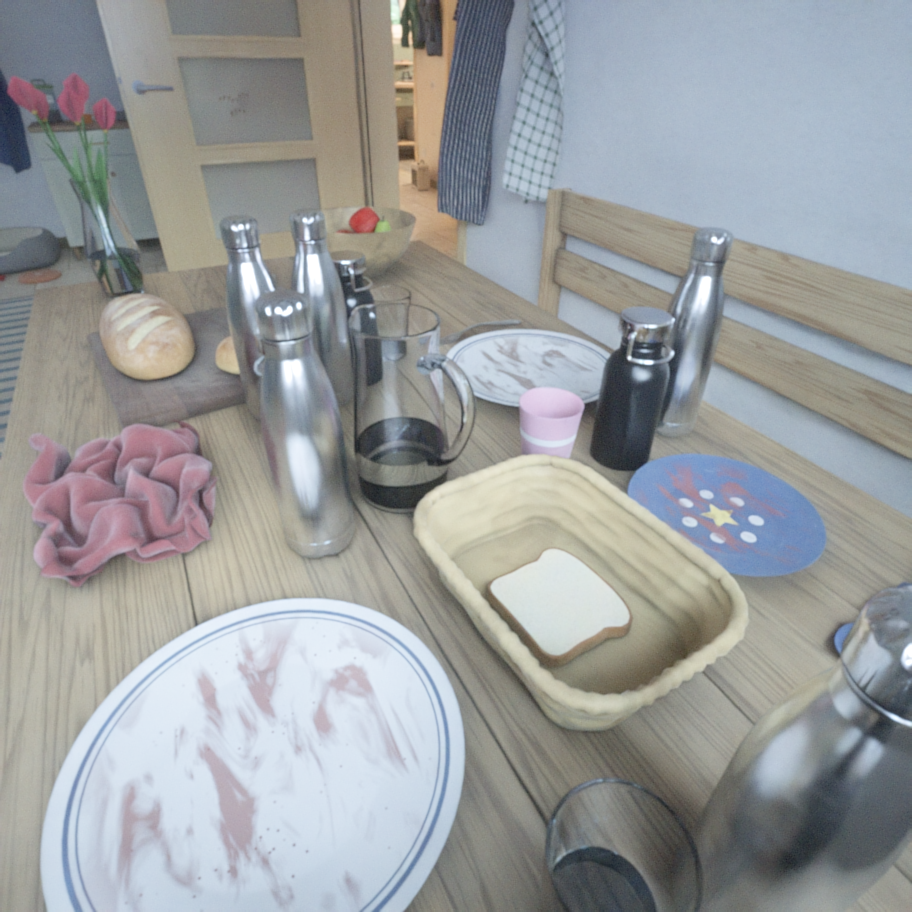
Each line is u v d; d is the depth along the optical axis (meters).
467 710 0.443
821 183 1.048
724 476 0.675
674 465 0.685
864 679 0.203
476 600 0.432
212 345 0.945
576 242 1.684
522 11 1.624
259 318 0.442
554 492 0.598
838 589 0.549
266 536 0.600
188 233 2.682
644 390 0.638
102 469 0.638
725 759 0.414
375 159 2.909
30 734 0.422
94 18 3.603
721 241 0.624
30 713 0.435
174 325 0.852
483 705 0.447
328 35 2.545
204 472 0.590
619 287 1.510
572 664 0.471
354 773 0.395
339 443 0.516
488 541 0.589
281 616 0.492
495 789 0.395
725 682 0.465
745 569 0.545
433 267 1.364
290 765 0.399
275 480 0.521
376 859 0.347
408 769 0.393
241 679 0.453
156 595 0.533
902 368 1.010
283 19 2.452
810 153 1.051
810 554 0.562
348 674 0.457
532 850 0.365
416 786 0.382
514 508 0.595
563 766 0.409
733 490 0.661
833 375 1.074
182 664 0.453
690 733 0.430
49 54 3.589
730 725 0.435
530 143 1.649
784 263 1.101
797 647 0.494
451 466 0.706
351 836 0.362
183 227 2.660
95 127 3.544
